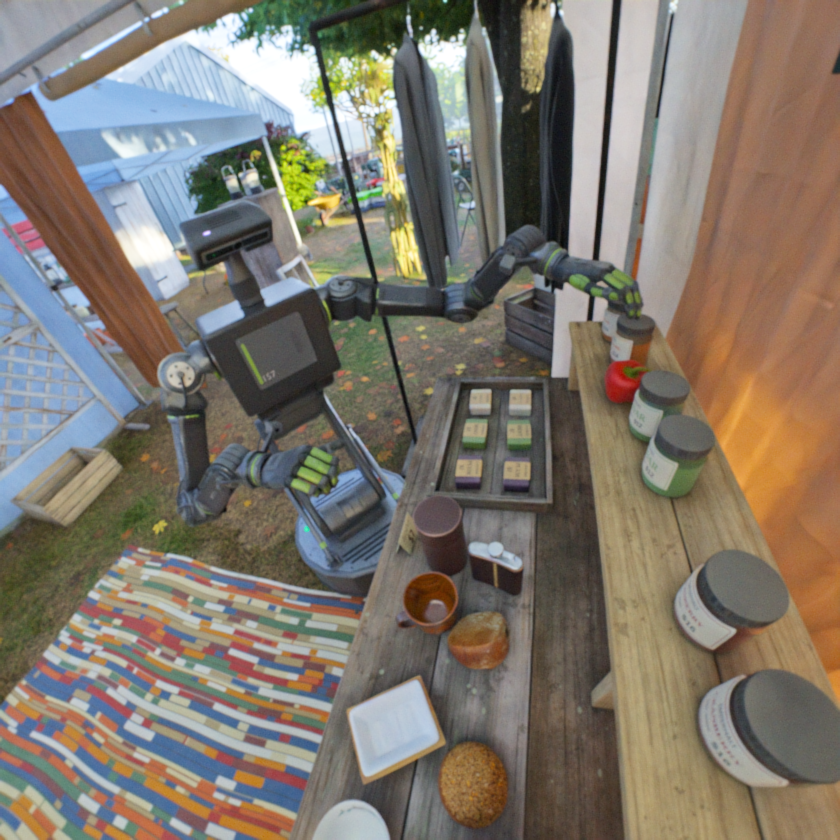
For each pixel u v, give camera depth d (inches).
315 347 35.80
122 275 85.41
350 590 52.68
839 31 14.84
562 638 21.90
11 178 72.30
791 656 12.84
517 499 28.87
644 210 66.76
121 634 56.25
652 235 47.41
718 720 10.44
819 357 17.33
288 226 129.84
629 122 44.95
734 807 10.17
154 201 313.73
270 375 34.18
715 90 28.83
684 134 36.01
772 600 11.33
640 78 41.53
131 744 43.56
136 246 201.31
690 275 32.72
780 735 8.76
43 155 67.11
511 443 33.81
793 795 10.03
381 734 18.83
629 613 15.53
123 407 111.38
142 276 215.58
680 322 35.32
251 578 61.34
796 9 17.59
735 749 9.67
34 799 39.69
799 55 17.34
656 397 20.42
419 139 35.60
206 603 58.77
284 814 36.45
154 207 313.47
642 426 22.11
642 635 14.73
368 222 279.23
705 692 12.69
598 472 21.82
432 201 40.28
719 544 16.92
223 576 62.45
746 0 23.33
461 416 39.35
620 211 52.97
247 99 414.39
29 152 67.13
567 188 33.76
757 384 22.65
